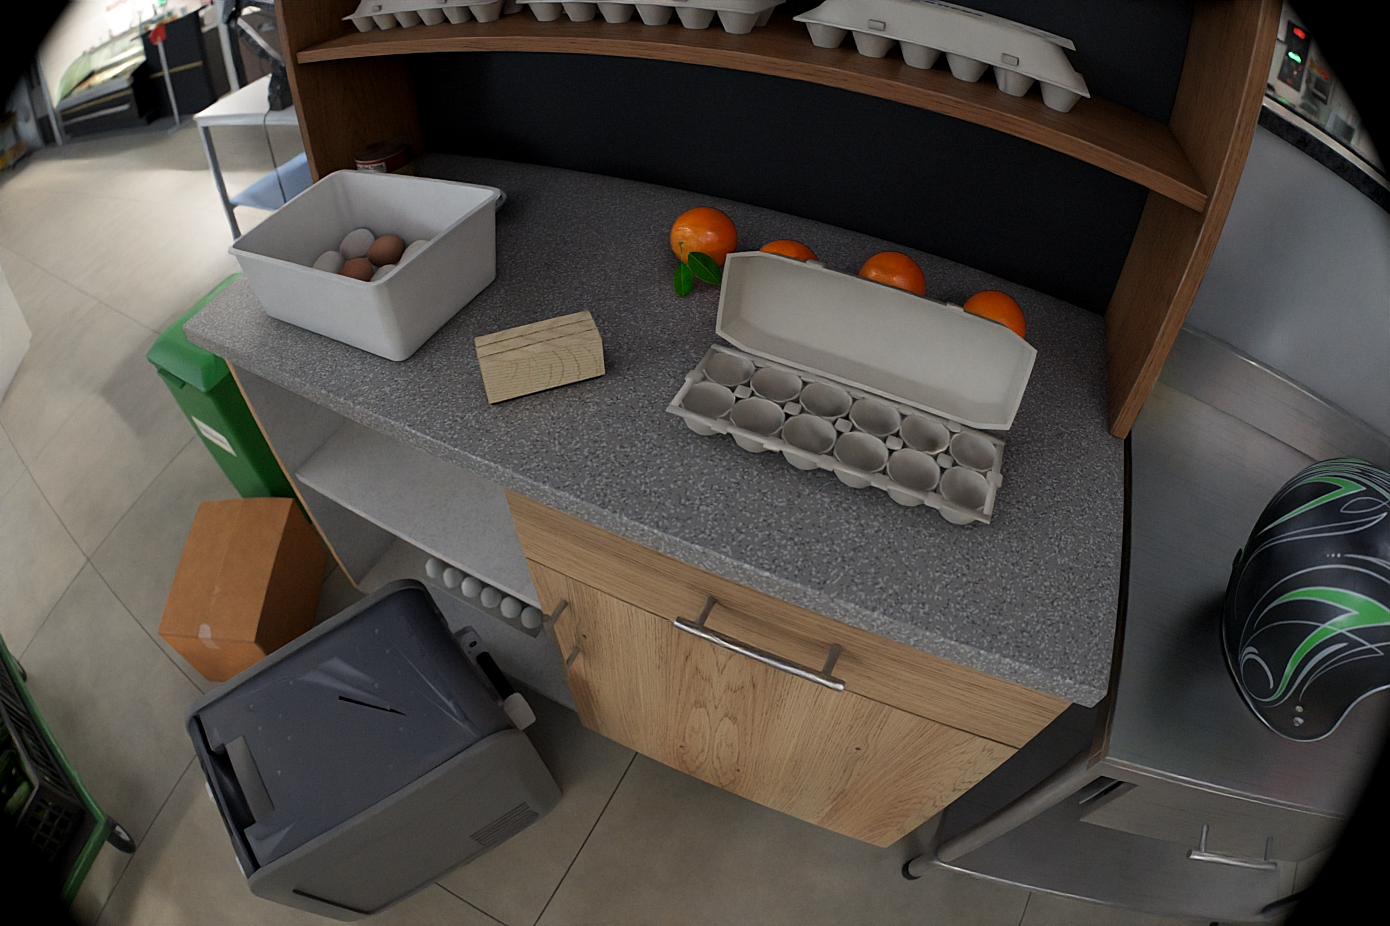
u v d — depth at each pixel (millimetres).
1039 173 722
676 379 708
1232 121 379
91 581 1474
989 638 509
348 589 1520
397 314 682
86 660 1303
